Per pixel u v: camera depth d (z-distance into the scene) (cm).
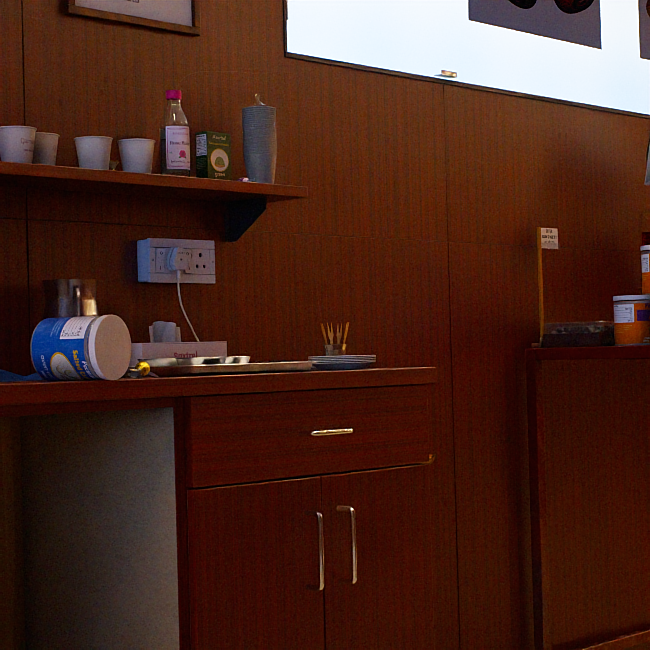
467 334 375.1
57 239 287.1
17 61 281.9
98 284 293.7
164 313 305.4
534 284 395.9
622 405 423.7
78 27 292.3
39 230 284.2
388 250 355.0
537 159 398.7
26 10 283.7
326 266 339.7
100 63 295.9
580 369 409.6
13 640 275.6
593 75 418.9
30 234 282.7
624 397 424.6
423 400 292.1
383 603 281.9
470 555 373.1
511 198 390.0
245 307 321.5
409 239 361.0
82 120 292.3
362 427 279.4
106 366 233.7
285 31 332.3
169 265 300.4
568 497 403.7
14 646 275.7
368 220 350.3
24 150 267.0
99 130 295.1
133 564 256.8
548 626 386.8
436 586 363.4
